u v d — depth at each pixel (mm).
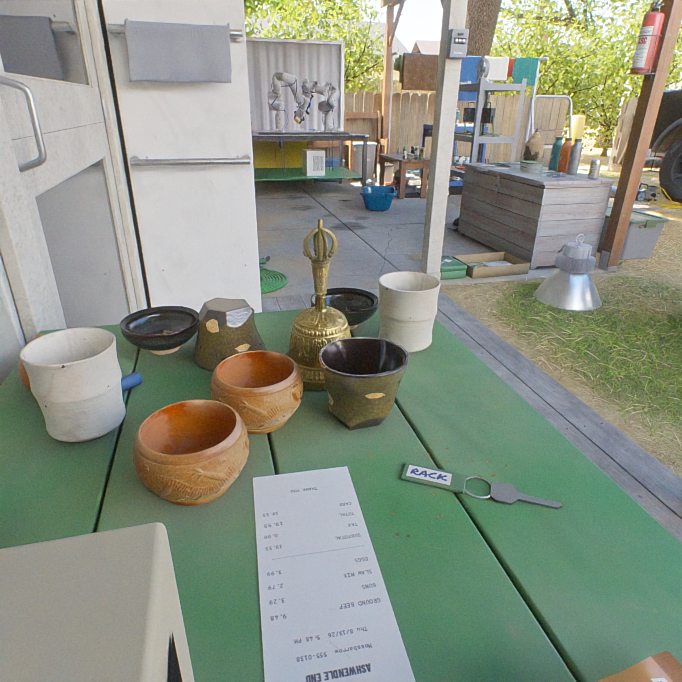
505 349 2310
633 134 3125
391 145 7771
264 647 283
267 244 4004
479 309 2778
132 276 1634
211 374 568
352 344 504
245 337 576
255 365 512
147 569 131
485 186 3871
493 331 2533
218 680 267
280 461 431
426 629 294
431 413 501
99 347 472
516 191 3488
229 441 370
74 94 1109
